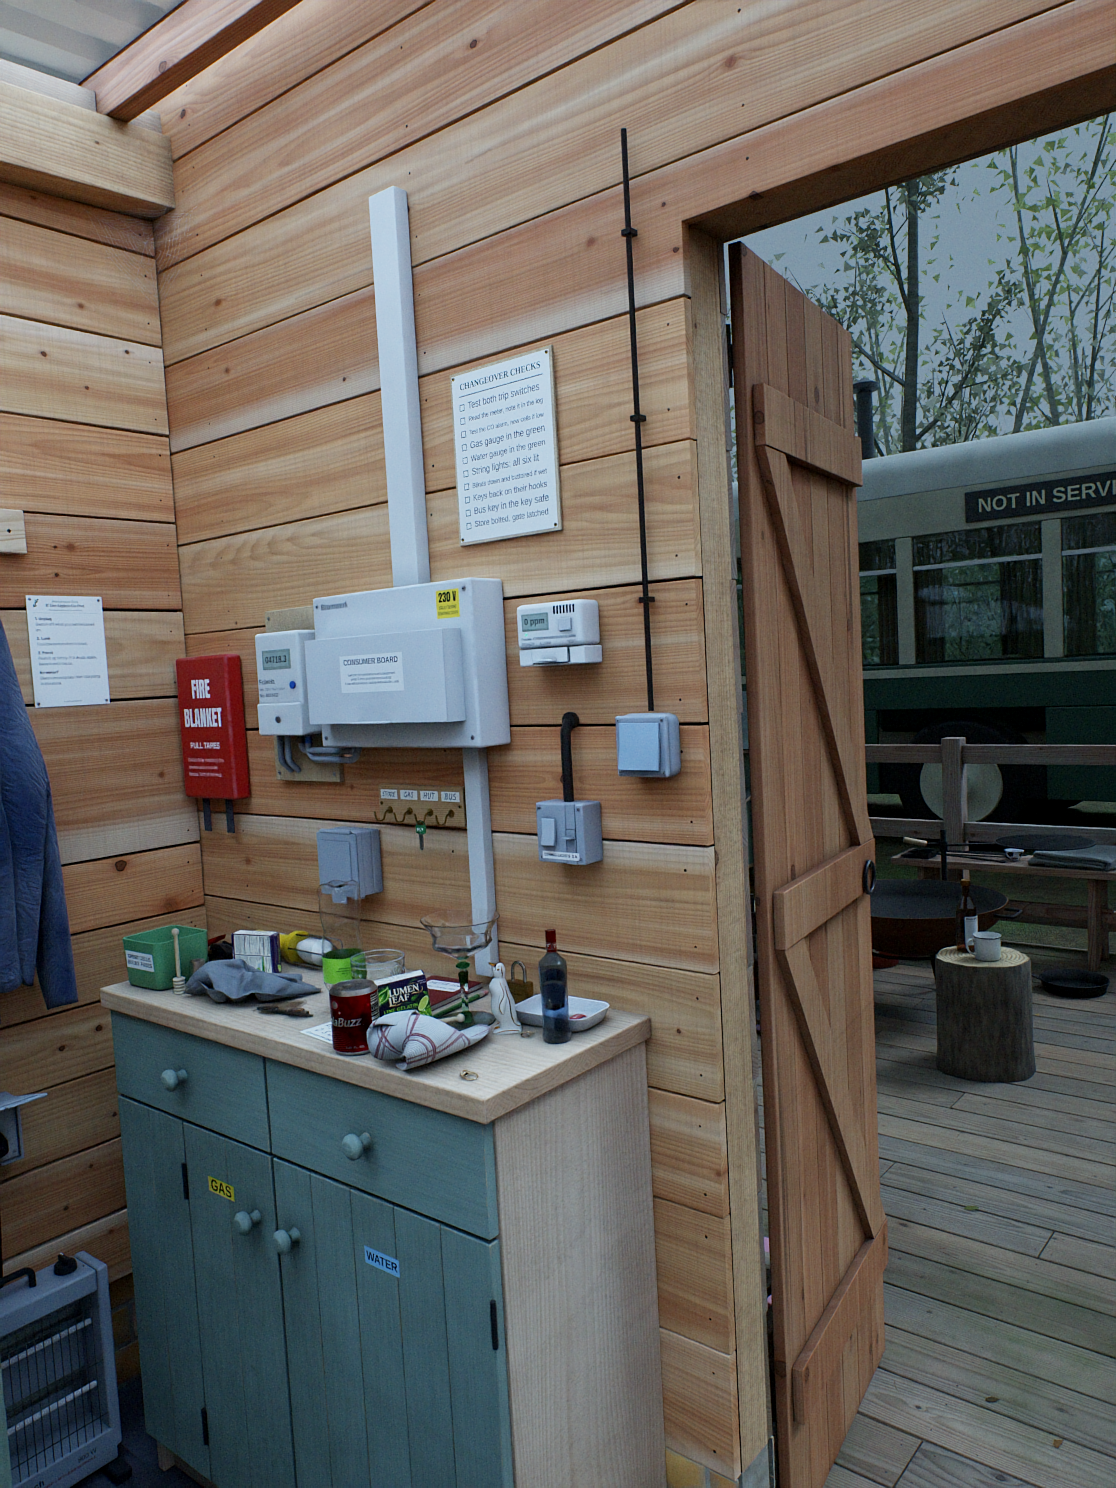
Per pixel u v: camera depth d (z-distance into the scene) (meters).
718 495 1.517
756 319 1.602
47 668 2.035
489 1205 1.333
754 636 1.592
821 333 1.875
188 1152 1.767
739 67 1.366
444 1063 1.429
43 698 2.030
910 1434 1.955
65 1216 2.070
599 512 1.561
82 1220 2.096
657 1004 1.574
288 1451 1.658
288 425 1.994
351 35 1.798
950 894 4.460
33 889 1.861
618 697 1.571
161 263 2.202
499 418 1.656
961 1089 3.467
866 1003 2.075
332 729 1.867
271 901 2.156
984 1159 2.989
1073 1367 2.107
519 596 1.693
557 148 1.554
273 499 2.041
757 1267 1.610
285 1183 1.600
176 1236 1.815
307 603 2.002
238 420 2.088
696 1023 1.534
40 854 1.868
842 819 1.951
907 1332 2.251
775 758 1.653
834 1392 1.877
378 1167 1.458
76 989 1.916
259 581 2.089
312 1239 1.569
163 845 2.226
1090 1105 3.295
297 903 2.103
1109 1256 2.480
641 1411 1.585
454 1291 1.383
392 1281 1.461
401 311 1.737
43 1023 2.036
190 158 2.108
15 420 1.994
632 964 1.597
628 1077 1.557
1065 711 7.048
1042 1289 2.367
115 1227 2.148
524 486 1.637
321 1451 1.602
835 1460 1.898
